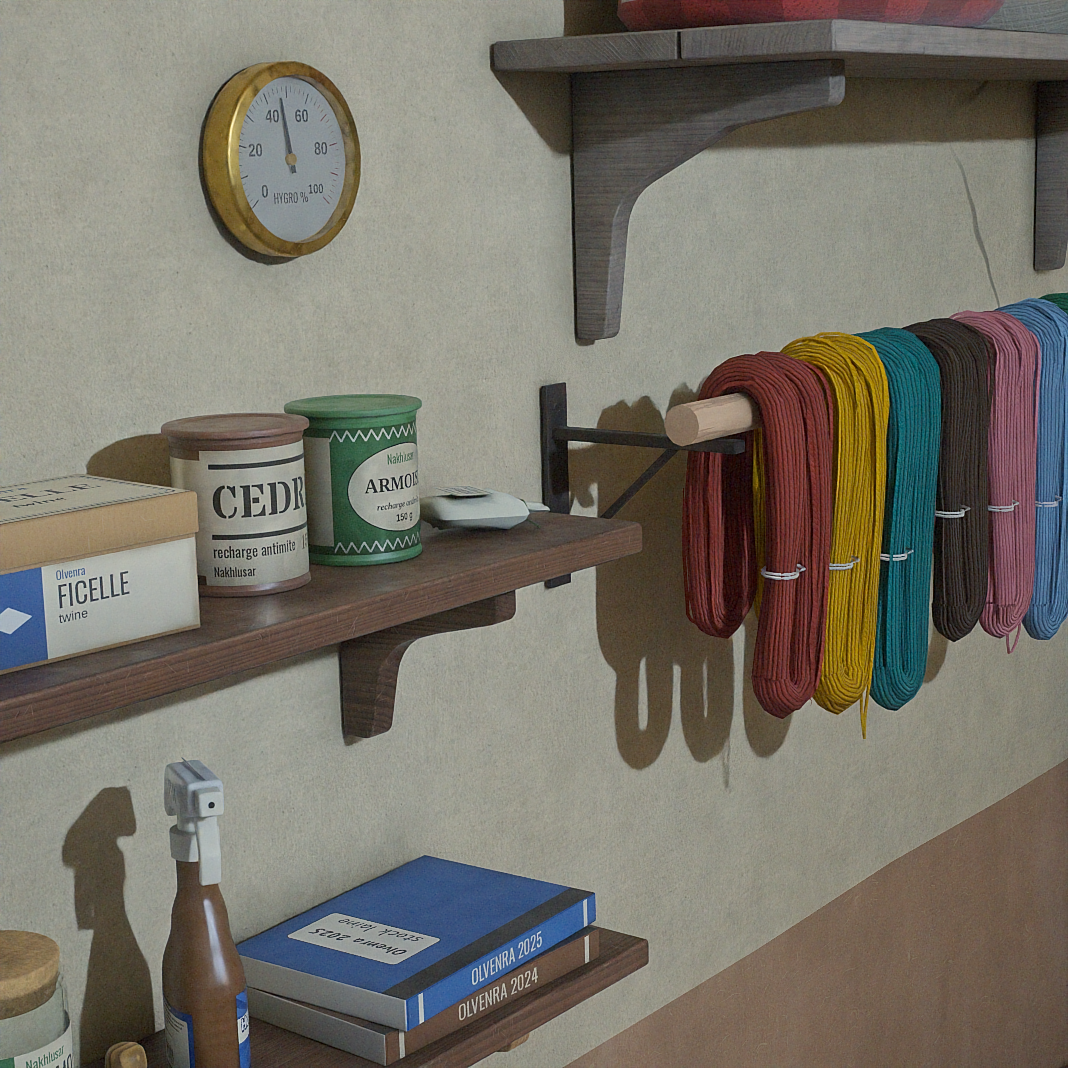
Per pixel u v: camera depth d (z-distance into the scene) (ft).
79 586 3.858
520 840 5.931
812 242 6.929
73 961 4.625
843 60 5.303
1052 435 6.915
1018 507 6.800
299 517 4.419
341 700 5.259
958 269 7.813
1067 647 9.008
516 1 5.554
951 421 6.344
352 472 4.605
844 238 7.097
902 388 6.030
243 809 5.013
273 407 4.963
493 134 5.532
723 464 5.804
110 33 4.463
